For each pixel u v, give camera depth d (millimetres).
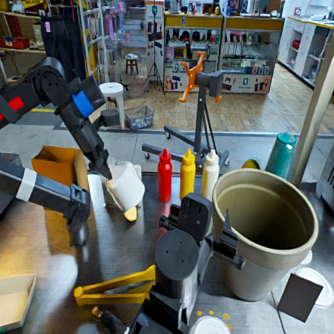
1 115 503
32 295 609
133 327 294
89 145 595
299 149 865
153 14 4002
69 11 4197
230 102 4246
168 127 3135
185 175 820
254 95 4525
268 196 660
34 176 615
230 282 611
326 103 769
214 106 4100
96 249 723
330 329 582
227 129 3482
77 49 3950
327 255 733
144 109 3927
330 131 3515
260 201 675
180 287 280
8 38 4120
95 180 964
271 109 4055
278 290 645
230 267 573
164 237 312
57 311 588
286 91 4732
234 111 3961
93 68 4169
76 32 3852
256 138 3302
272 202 655
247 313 598
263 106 4142
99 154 592
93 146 601
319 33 4606
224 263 597
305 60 5012
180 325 304
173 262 287
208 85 2288
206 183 839
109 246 732
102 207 853
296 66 5353
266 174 647
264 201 669
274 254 460
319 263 711
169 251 297
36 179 614
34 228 775
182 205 343
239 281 574
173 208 433
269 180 648
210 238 383
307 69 5093
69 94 536
